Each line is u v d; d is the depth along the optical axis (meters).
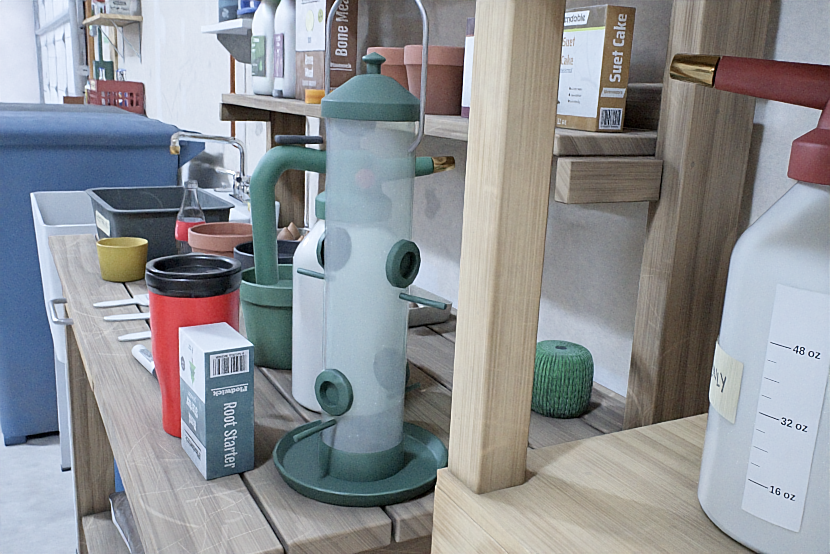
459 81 1.020
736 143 0.746
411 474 0.712
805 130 0.746
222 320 0.750
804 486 0.414
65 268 1.411
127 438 0.768
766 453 0.425
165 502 0.657
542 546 0.440
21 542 2.059
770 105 0.778
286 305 0.930
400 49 1.110
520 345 0.480
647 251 0.770
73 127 2.395
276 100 1.393
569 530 0.457
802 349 0.404
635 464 0.543
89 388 1.742
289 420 0.826
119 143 2.447
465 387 0.494
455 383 0.505
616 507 0.485
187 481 0.693
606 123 0.765
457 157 1.313
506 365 0.479
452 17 1.296
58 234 1.791
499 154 0.444
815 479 0.411
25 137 2.318
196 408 0.699
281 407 0.857
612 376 1.011
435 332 1.155
